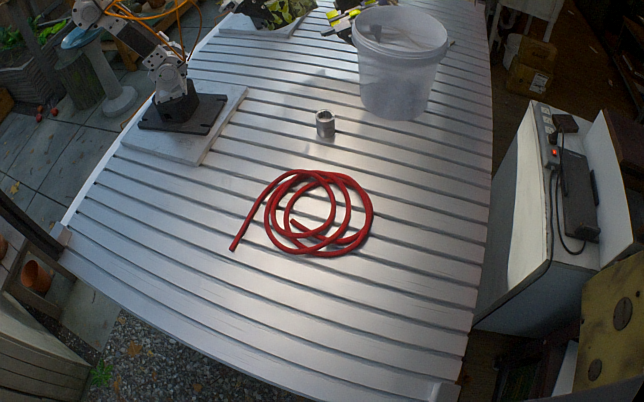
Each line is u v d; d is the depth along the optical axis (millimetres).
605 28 2290
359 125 768
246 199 700
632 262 391
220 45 1023
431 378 478
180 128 776
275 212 658
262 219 658
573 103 1931
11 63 2399
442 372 471
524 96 1972
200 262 619
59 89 2401
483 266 1160
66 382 1075
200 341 536
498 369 1065
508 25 1984
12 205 495
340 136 754
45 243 603
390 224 628
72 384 1112
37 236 578
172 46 680
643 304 322
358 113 789
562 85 2043
